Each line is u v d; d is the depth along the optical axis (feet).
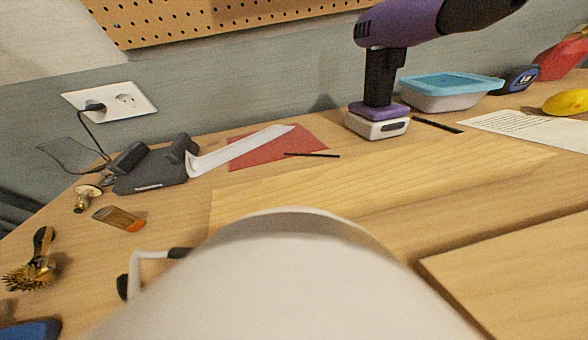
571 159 0.713
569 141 0.800
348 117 1.201
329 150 1.065
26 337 0.447
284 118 1.764
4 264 0.711
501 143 0.692
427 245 0.522
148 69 1.255
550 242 0.433
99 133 1.534
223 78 1.389
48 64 1.137
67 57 1.129
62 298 0.558
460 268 0.417
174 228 0.732
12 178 1.706
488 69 1.775
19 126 1.377
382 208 0.626
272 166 1.014
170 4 0.994
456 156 0.668
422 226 0.573
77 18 1.013
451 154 0.683
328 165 0.747
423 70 1.652
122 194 0.969
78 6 0.980
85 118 1.422
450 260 0.434
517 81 1.257
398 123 0.968
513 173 0.647
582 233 0.439
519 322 0.331
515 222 0.538
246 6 1.057
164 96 1.408
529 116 1.032
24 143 1.480
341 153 1.016
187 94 1.428
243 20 1.102
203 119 1.614
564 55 1.315
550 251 0.418
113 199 0.982
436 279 0.409
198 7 1.023
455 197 0.647
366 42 0.844
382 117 0.953
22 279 0.536
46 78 1.188
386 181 0.615
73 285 0.589
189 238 0.677
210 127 1.688
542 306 0.344
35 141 1.485
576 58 1.310
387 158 0.725
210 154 1.272
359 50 1.419
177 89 1.387
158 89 1.362
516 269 0.399
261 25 1.137
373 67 0.891
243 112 1.635
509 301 0.357
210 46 1.222
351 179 0.651
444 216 0.591
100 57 1.159
